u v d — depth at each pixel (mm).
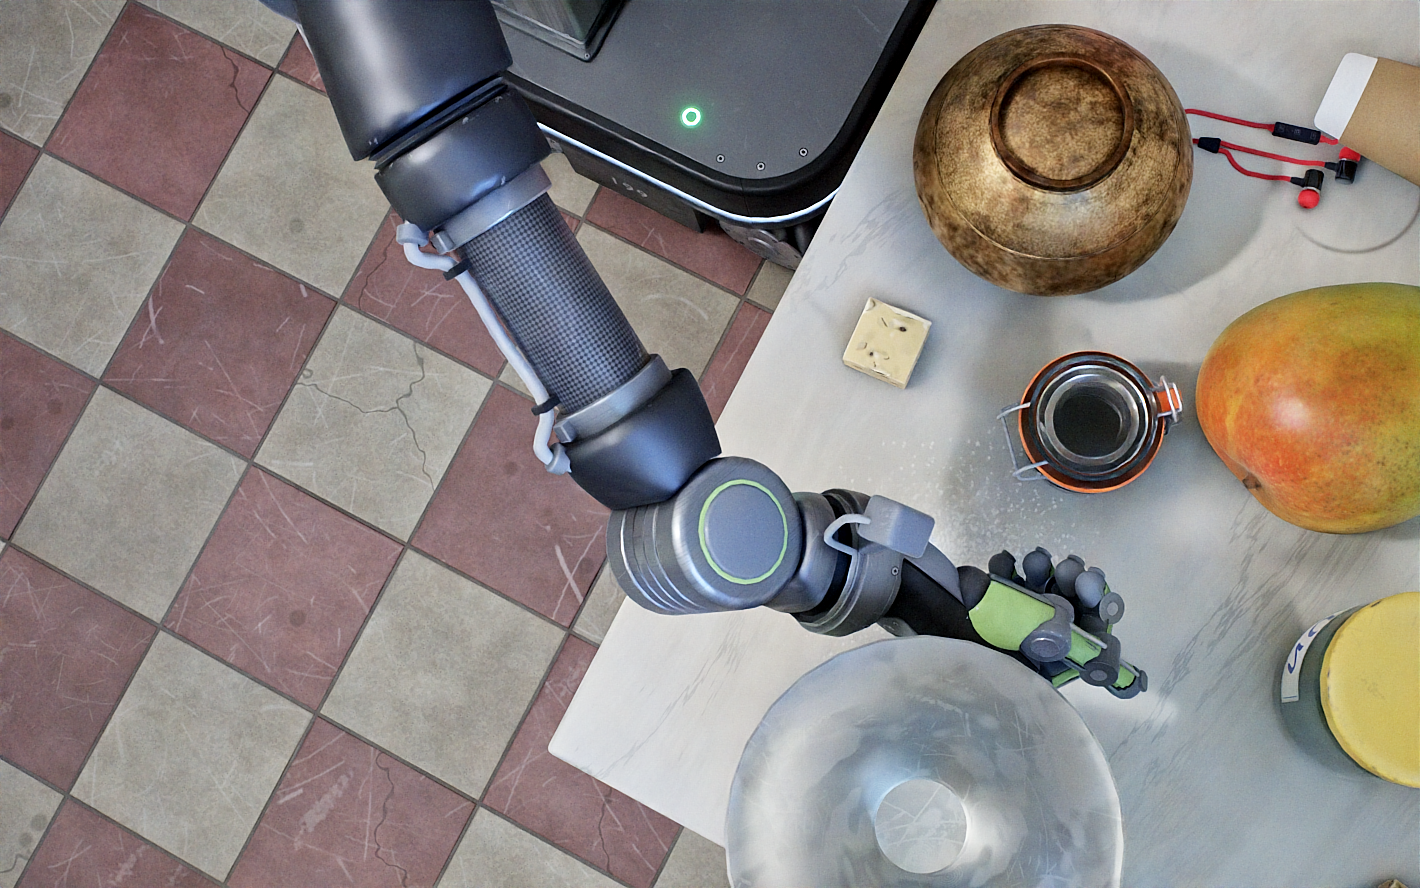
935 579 781
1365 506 877
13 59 2024
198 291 1956
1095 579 831
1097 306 997
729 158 1667
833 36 1678
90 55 2016
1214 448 931
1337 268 988
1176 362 987
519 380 1904
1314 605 958
